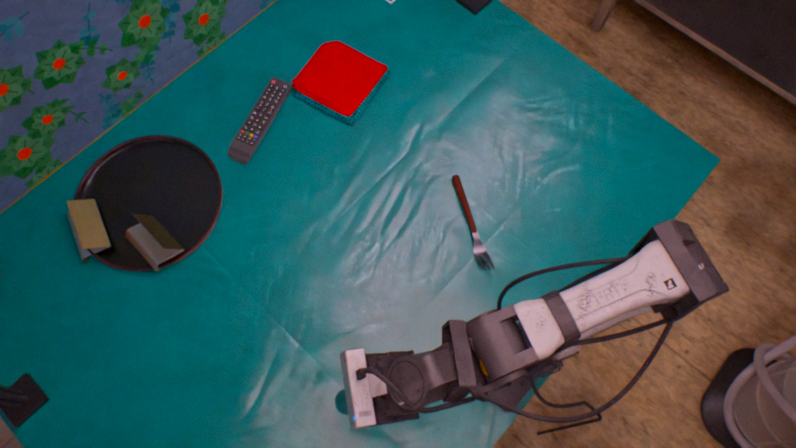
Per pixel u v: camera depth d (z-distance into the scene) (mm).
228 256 1088
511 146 1188
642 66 2373
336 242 1103
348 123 1195
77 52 1004
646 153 1188
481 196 1145
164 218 1108
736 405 1808
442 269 1087
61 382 998
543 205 1140
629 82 2342
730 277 2042
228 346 1026
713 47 2145
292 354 1023
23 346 1020
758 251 2081
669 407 1874
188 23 1157
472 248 1104
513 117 1214
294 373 1011
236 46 1267
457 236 1112
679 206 1145
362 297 1064
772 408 1646
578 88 1244
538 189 1153
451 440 976
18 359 1011
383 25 1297
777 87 2079
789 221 2127
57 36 955
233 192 1137
